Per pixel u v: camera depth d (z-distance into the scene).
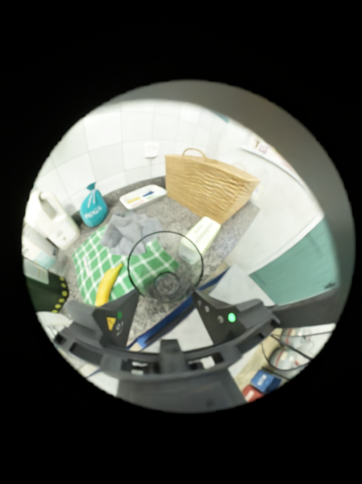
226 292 0.310
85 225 0.270
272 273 0.802
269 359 0.405
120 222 0.245
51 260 0.115
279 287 0.769
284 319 0.095
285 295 0.713
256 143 0.363
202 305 0.086
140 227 0.269
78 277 0.160
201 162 0.210
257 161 0.412
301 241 0.432
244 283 0.338
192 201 0.356
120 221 0.243
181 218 0.365
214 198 0.274
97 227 0.277
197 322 0.242
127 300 0.067
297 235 0.442
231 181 0.197
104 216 0.286
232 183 0.202
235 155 0.496
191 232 0.236
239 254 1.080
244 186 0.205
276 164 0.313
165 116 0.161
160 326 0.666
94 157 0.144
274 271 0.772
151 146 0.279
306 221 0.341
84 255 0.198
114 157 0.211
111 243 0.228
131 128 0.145
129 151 0.237
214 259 0.287
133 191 0.411
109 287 0.169
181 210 0.395
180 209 0.398
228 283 0.331
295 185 0.298
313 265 0.362
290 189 0.347
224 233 0.359
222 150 0.531
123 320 0.053
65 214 0.140
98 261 0.211
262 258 0.844
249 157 0.433
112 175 0.271
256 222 0.729
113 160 0.219
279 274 0.727
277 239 0.627
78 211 0.225
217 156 0.596
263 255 0.820
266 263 0.814
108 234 0.240
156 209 0.377
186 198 0.368
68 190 0.136
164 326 0.673
